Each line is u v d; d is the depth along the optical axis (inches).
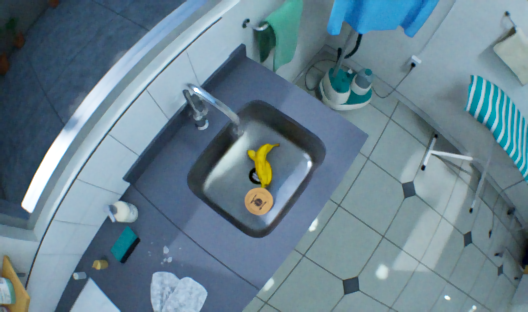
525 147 35.04
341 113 73.04
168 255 28.59
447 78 54.32
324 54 79.47
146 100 24.77
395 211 64.57
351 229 63.18
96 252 27.97
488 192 65.88
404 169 68.25
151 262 28.18
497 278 55.04
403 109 74.20
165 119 30.21
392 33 56.60
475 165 68.09
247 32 34.17
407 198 65.68
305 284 58.76
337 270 59.87
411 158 69.31
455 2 35.30
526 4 17.87
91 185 23.52
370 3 32.18
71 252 24.59
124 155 26.64
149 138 29.46
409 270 59.23
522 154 34.29
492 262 57.62
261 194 37.11
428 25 46.45
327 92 67.97
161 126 30.33
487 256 58.58
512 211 59.90
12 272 11.38
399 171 68.05
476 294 54.29
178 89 28.76
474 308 52.38
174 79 26.85
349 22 38.69
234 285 27.77
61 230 21.19
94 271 27.05
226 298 27.21
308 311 56.40
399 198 65.69
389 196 65.86
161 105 27.72
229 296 27.31
